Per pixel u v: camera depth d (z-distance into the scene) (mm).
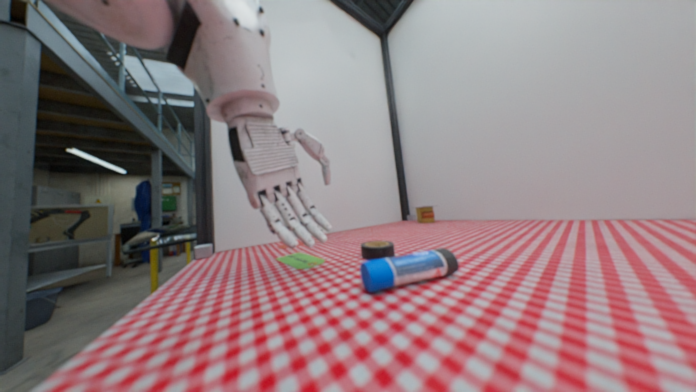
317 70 607
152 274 1010
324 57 633
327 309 118
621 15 330
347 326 99
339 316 109
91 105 2001
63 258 3215
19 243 997
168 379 74
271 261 261
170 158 3342
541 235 273
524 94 447
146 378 76
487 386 61
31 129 1081
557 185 407
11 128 1003
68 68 1351
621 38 331
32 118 1089
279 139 194
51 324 1373
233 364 79
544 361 68
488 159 518
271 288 161
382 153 755
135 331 111
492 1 495
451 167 609
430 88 664
